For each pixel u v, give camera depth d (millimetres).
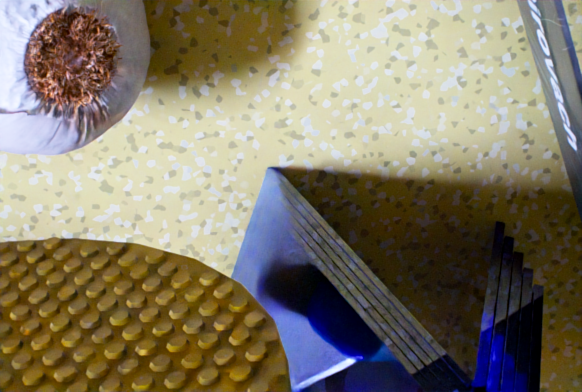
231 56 345
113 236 366
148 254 185
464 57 354
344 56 349
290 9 341
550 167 375
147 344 162
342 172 366
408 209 375
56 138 306
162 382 155
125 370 158
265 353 158
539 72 338
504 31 352
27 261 188
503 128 366
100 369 158
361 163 366
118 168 356
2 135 302
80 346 165
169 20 338
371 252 380
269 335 163
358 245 379
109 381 155
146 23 316
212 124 354
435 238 381
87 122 307
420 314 393
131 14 308
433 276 387
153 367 158
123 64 308
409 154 366
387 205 373
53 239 193
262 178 364
